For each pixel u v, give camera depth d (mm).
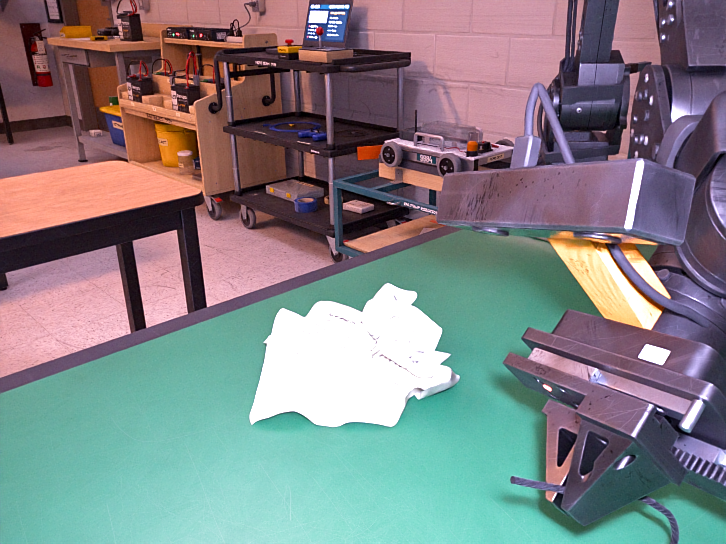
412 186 3326
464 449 454
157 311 2666
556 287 702
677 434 288
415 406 502
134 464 445
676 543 334
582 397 307
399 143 2639
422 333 550
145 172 1744
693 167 295
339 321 620
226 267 3091
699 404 268
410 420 486
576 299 674
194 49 4324
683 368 282
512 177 286
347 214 3208
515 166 304
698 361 280
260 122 3503
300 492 417
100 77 5986
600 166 242
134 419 492
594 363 312
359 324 568
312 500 411
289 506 406
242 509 404
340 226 2783
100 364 567
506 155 2512
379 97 3324
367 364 558
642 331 307
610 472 289
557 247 308
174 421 489
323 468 438
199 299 1658
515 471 433
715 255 281
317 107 3701
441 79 3006
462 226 323
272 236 3482
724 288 296
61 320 2604
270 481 427
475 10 2773
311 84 3684
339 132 3218
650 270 305
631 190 228
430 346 557
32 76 6253
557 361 327
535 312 648
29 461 450
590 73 749
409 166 2613
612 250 280
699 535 381
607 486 294
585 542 377
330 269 765
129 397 520
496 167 2590
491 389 523
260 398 510
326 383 529
